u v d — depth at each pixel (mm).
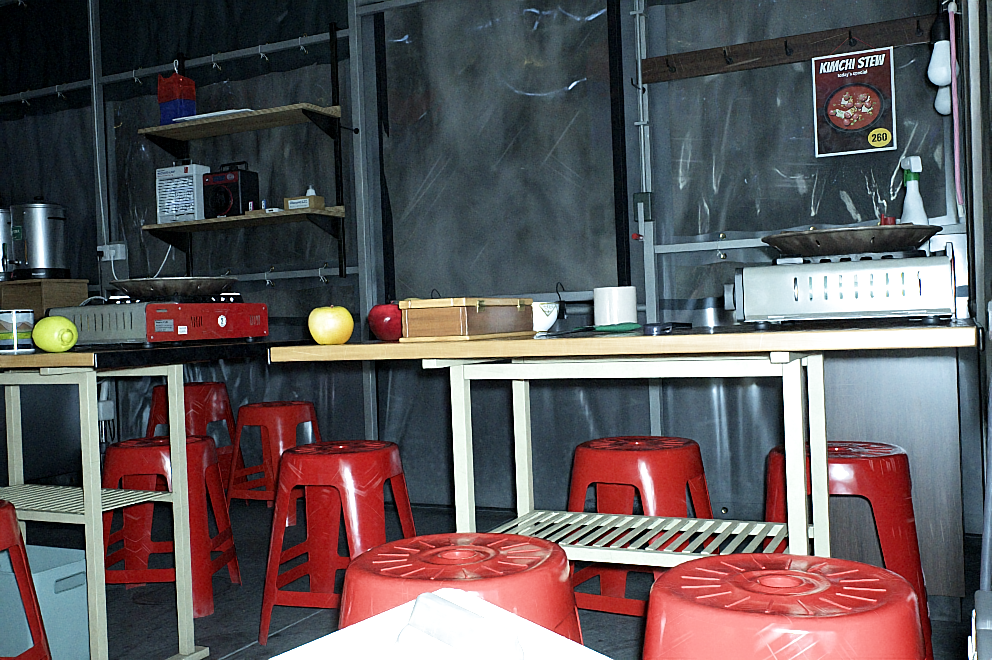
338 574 3020
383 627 342
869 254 1444
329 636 331
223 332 2094
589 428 3750
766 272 1394
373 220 4108
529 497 1880
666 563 1506
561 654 344
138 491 2290
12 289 4666
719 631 1000
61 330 1877
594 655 347
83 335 1982
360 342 1678
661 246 3542
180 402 2251
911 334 1174
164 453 2662
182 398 2257
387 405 4142
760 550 3108
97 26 4740
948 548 2330
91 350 1975
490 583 1163
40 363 1804
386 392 4145
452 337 1491
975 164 1221
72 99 4862
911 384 2357
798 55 3298
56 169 4941
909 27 3148
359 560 1289
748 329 1474
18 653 2178
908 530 1969
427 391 4055
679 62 3474
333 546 2682
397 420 4144
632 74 3609
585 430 3757
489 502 3945
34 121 4997
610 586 2557
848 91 3192
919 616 1051
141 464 2653
